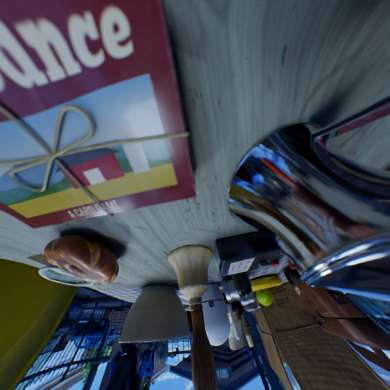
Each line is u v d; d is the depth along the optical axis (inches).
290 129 3.16
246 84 2.65
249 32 2.06
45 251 4.38
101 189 2.72
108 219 5.02
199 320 4.72
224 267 5.93
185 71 2.43
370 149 4.01
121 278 9.41
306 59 2.36
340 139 3.66
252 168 3.63
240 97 2.83
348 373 11.12
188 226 5.75
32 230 5.08
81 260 4.41
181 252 6.65
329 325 10.61
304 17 2.03
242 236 6.48
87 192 2.65
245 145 3.63
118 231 5.56
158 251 6.95
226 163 3.95
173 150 2.36
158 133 2.14
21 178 2.29
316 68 2.47
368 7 2.12
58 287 18.86
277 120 3.21
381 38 2.36
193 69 2.41
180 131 2.15
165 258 7.56
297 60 2.36
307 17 2.04
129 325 7.58
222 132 3.35
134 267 8.13
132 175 2.59
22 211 2.86
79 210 3.04
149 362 55.58
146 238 6.06
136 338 6.69
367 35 2.30
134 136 2.12
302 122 3.26
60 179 2.44
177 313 8.66
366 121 2.16
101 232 5.52
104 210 3.02
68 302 31.31
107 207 3.07
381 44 2.41
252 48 2.21
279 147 3.18
